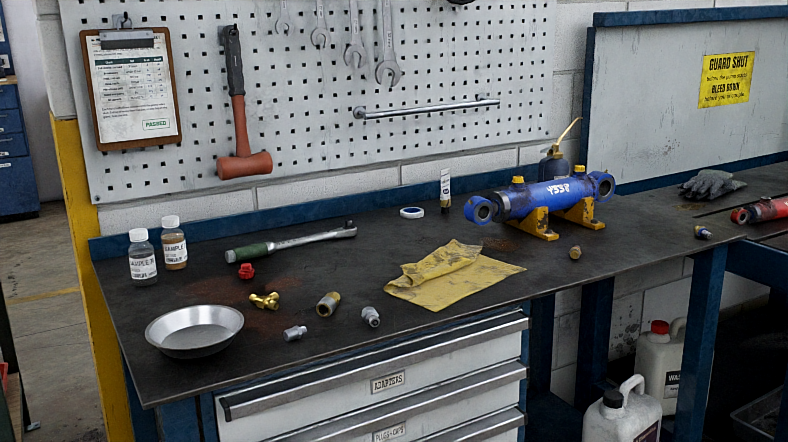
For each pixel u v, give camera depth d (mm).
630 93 2033
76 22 1327
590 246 1460
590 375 2176
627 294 2404
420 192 1803
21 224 4641
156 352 1059
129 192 1459
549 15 1883
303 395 1031
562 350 2306
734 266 1646
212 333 1087
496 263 1374
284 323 1145
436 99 1775
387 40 1608
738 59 2233
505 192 1515
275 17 1514
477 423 1266
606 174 1644
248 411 991
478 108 1848
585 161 2028
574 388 2390
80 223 1444
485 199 1485
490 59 1825
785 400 1592
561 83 1998
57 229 4519
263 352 1052
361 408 1139
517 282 1286
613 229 1562
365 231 1588
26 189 4651
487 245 1480
